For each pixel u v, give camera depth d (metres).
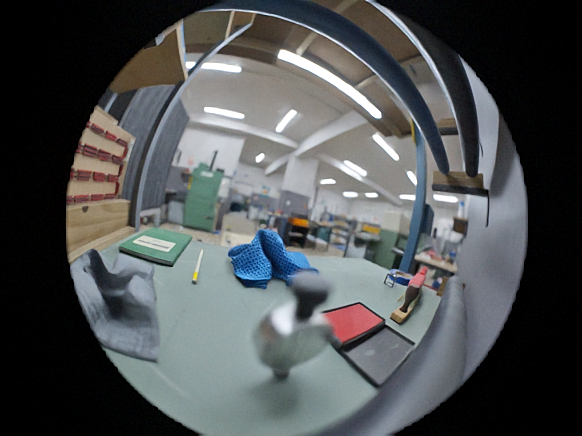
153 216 2.347
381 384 0.056
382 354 0.105
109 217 0.129
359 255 2.785
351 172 5.399
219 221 4.012
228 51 0.520
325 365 0.099
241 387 0.056
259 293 0.227
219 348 0.092
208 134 3.359
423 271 0.314
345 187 8.753
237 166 7.876
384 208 9.084
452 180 0.277
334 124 2.679
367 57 0.092
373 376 0.073
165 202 3.120
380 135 2.623
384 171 4.503
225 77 1.529
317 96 2.027
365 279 0.395
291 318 0.075
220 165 3.747
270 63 0.752
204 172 3.081
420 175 0.479
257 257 0.288
